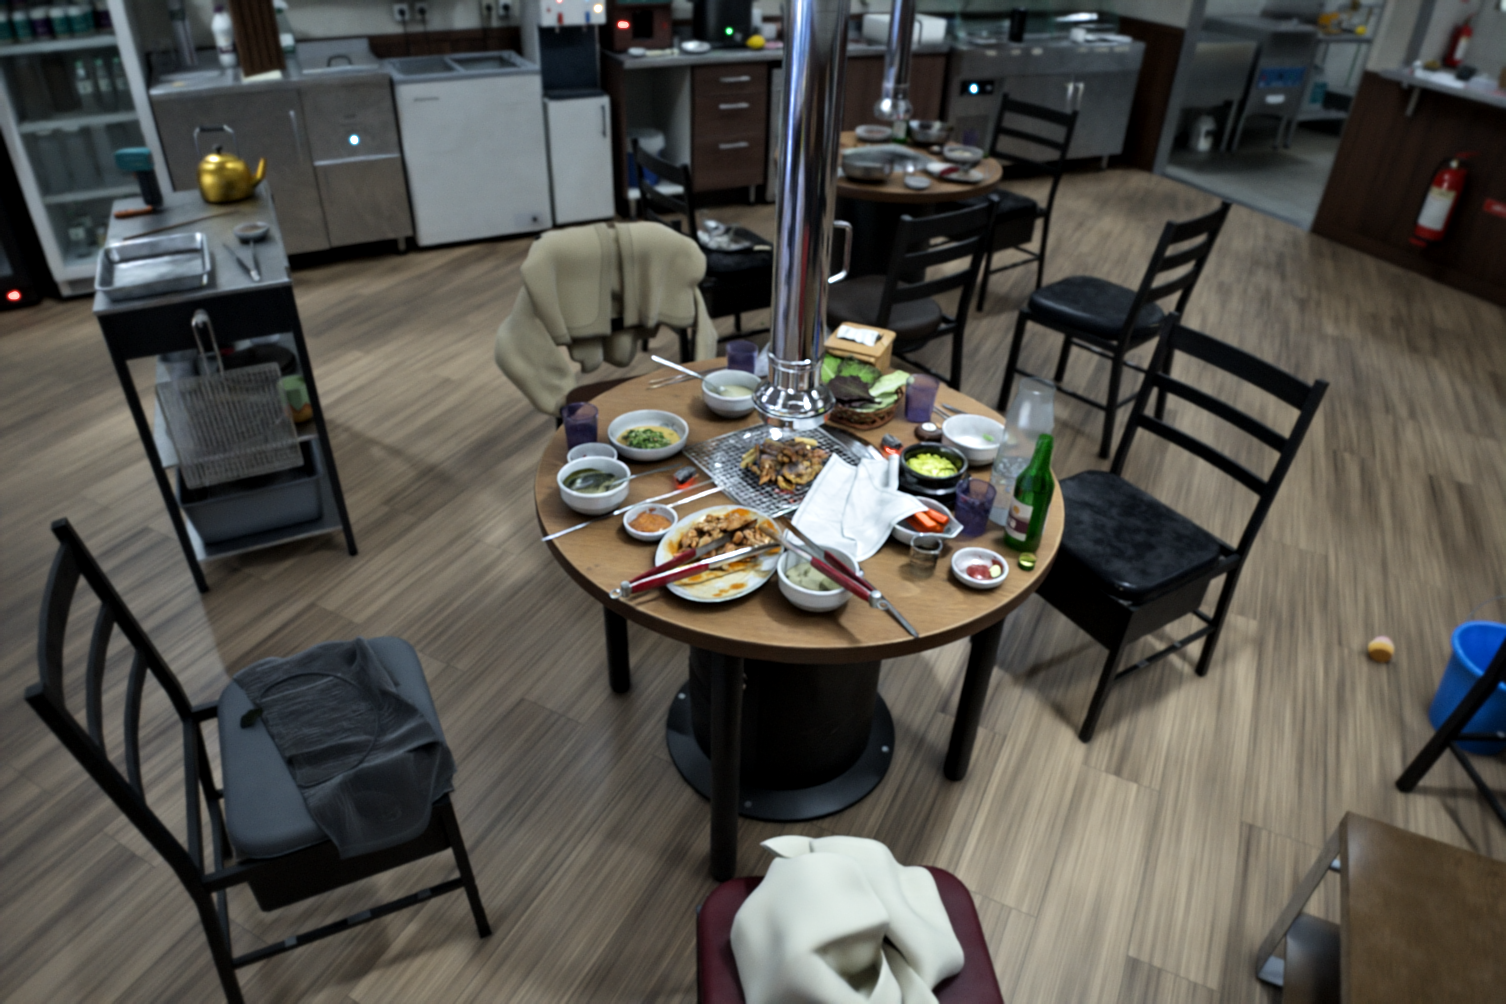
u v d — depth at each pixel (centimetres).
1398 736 227.0
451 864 190.8
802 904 122.9
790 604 149.6
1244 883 192.4
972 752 220.1
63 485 296.2
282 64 419.1
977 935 132.9
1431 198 478.2
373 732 159.0
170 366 259.4
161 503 290.0
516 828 198.7
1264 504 210.3
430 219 466.1
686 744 215.9
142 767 206.6
